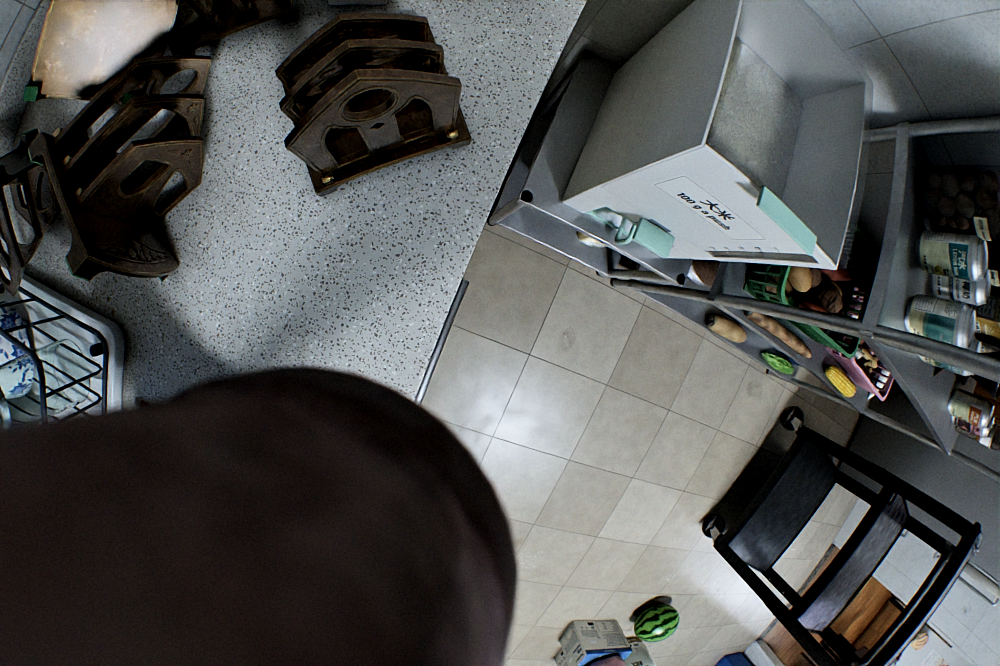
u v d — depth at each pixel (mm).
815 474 1324
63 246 219
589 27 526
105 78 159
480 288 1114
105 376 243
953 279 285
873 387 715
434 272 284
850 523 1801
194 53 199
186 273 254
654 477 1390
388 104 166
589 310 1175
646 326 1216
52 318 204
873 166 425
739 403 1364
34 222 166
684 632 1792
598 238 692
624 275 968
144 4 135
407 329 293
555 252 1114
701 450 1393
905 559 1270
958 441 896
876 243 624
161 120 213
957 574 518
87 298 239
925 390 403
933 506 611
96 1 100
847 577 885
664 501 1435
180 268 252
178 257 249
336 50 137
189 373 275
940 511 578
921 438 631
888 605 2944
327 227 264
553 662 1666
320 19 214
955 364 214
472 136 260
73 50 116
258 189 248
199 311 264
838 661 2244
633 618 1646
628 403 1282
